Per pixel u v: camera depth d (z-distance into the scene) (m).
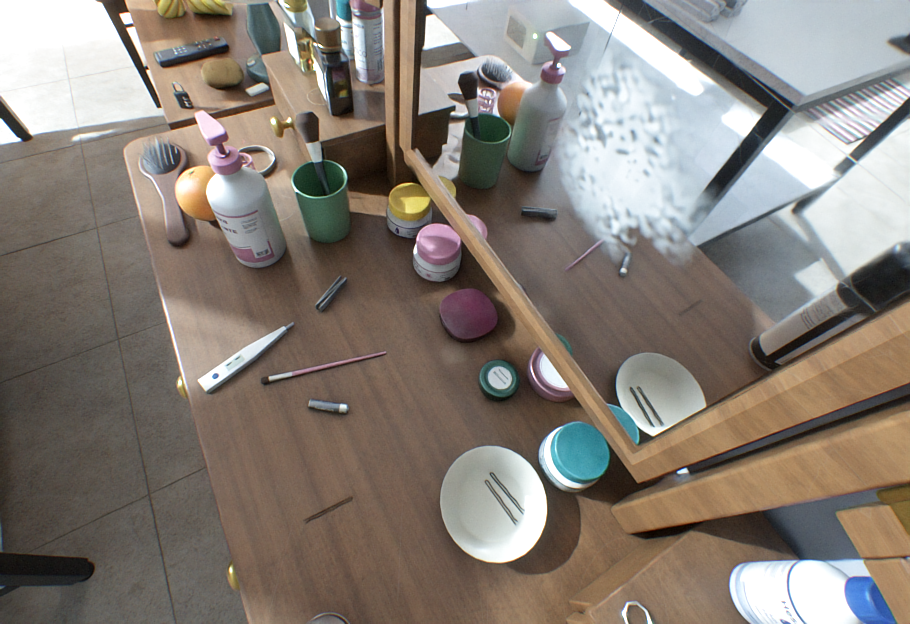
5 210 1.545
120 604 0.982
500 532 0.449
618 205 0.313
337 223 0.607
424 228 0.596
